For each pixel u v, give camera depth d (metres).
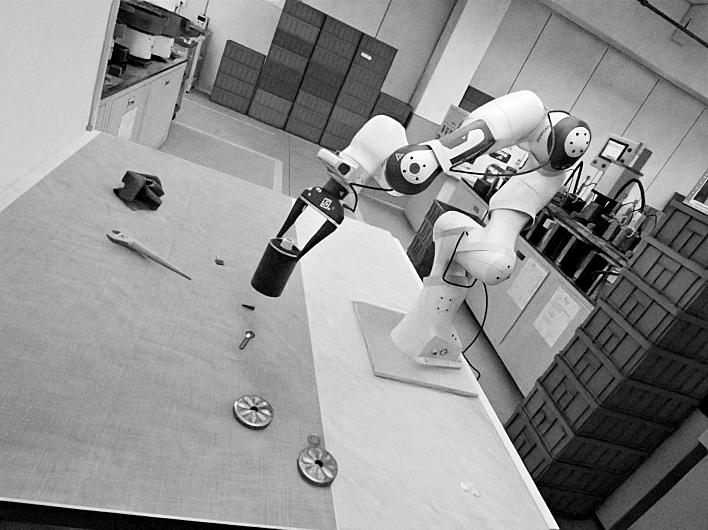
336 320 1.276
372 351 1.191
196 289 1.124
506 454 1.078
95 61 1.547
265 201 1.814
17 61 1.015
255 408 0.869
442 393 1.186
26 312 0.839
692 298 1.558
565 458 1.894
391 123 0.987
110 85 2.187
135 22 2.725
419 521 0.811
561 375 1.977
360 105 6.509
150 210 1.365
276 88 6.260
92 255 1.066
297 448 0.836
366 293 1.496
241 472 0.746
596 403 1.771
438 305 1.196
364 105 6.516
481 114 0.997
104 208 1.265
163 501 0.652
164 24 2.827
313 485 0.782
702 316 1.605
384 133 0.983
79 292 0.943
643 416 1.813
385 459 0.905
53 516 0.613
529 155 1.121
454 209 3.821
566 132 1.006
